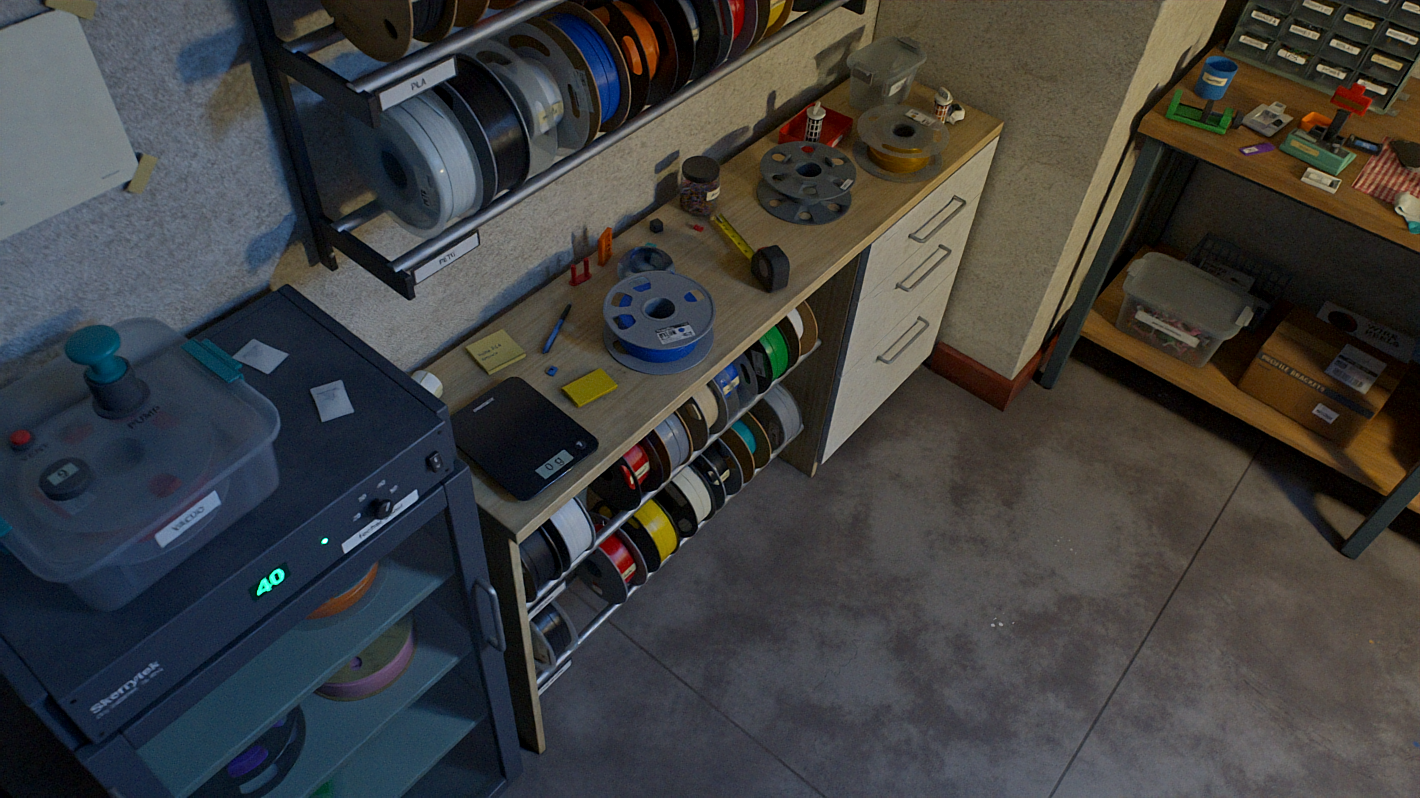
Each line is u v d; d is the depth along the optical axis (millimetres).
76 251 1207
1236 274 2970
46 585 1109
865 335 2400
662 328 1783
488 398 1719
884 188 2194
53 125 1103
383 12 1153
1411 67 2290
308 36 1217
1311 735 2315
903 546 2599
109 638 1072
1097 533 2656
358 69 1387
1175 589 2554
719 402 2090
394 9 1135
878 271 2241
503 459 1636
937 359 2973
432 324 1781
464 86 1332
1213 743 2290
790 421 2467
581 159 1538
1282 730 2319
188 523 1105
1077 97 2269
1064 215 2454
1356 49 2336
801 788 2176
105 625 1082
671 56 1551
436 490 1347
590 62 1454
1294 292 2999
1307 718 2342
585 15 1468
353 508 1235
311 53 1226
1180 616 2503
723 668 2350
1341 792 2230
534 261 1918
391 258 1620
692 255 2017
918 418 2889
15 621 1080
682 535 2365
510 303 1927
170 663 1122
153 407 1140
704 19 1605
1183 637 2465
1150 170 2412
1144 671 2400
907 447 2816
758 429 2408
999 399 2901
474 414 1695
